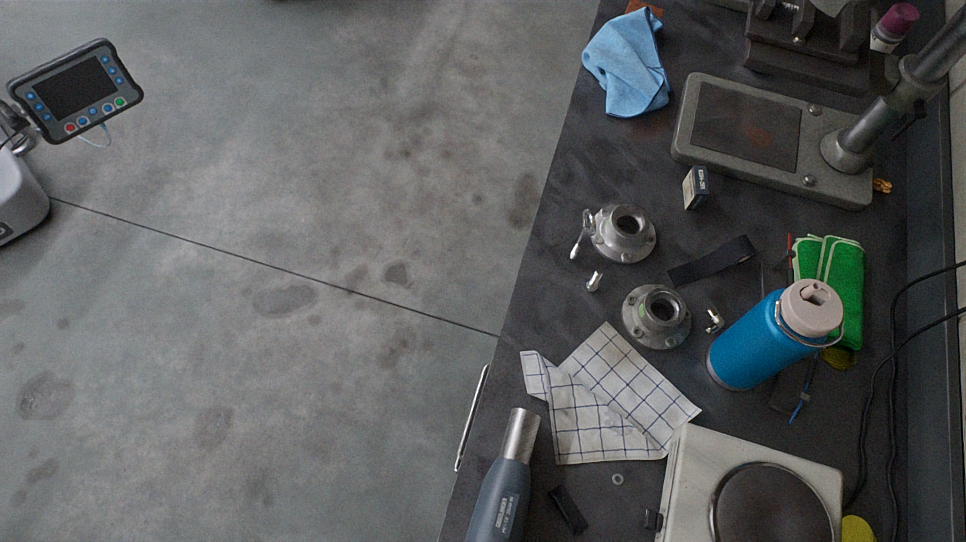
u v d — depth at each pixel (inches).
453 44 97.60
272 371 74.04
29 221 77.76
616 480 37.00
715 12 54.13
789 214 45.77
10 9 94.81
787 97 49.09
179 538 65.88
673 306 40.48
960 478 34.81
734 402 39.49
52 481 67.41
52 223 80.28
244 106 90.02
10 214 75.18
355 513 68.04
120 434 69.91
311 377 74.04
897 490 37.81
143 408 71.27
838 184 45.84
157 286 77.60
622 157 46.97
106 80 72.25
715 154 46.28
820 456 38.39
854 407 39.85
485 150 89.49
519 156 89.43
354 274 80.01
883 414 39.78
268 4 98.64
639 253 43.08
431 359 75.92
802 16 37.43
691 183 44.50
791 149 46.78
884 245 45.16
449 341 77.04
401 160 87.84
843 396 40.12
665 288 40.38
